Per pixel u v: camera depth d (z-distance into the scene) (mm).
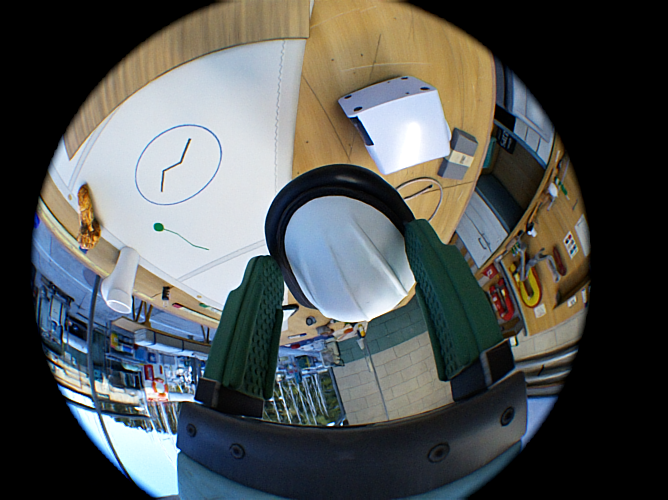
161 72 62
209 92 134
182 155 197
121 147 122
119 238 252
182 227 310
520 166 664
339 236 69
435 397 2077
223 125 186
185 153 197
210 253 398
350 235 69
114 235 238
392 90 135
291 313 790
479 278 1984
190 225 314
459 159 282
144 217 250
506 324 1390
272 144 236
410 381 2374
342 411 2475
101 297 1422
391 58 119
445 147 173
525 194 752
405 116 146
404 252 100
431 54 88
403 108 137
